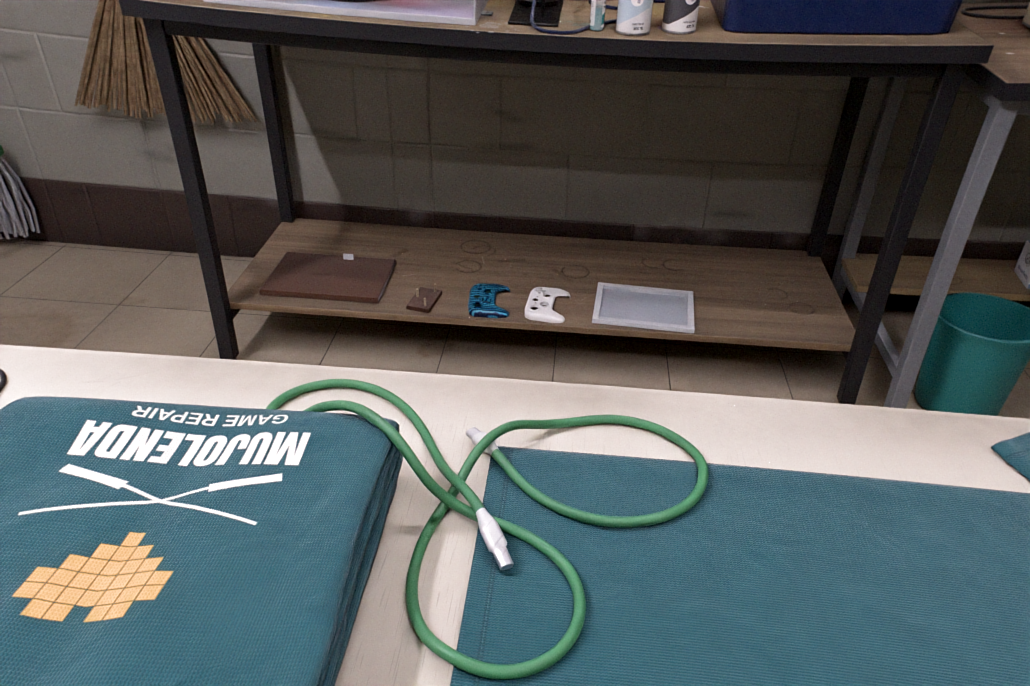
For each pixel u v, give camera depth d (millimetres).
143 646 453
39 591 484
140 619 466
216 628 463
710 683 501
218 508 537
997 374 1943
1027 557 598
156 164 2482
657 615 538
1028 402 2131
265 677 438
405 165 2419
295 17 1636
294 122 2379
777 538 599
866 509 628
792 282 2276
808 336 2048
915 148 1732
